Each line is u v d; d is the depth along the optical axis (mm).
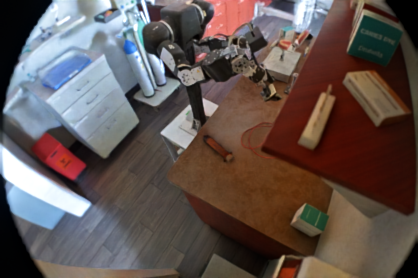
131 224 1466
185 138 1316
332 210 576
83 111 1345
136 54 1677
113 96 1533
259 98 920
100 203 1571
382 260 250
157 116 2089
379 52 387
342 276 242
